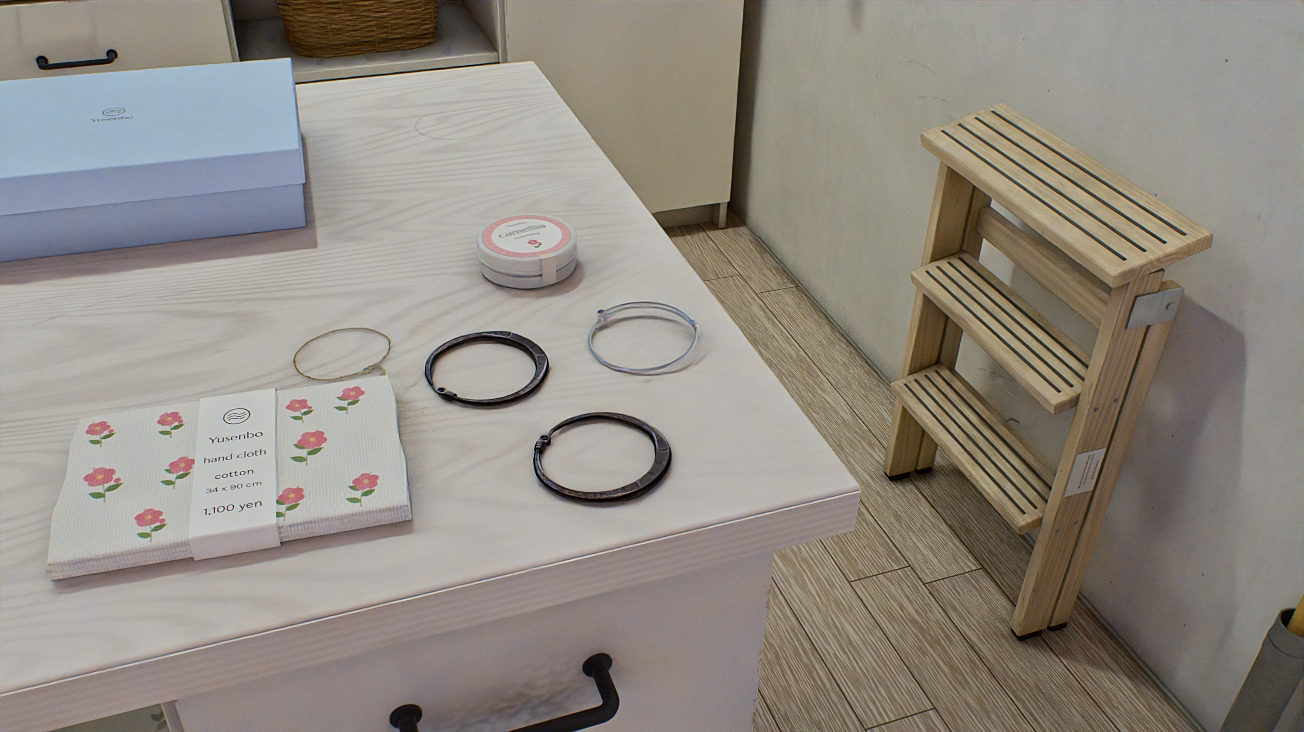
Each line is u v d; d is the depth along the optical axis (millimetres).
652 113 2315
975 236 1597
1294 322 1196
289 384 649
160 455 573
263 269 757
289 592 514
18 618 498
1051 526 1431
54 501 562
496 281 744
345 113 985
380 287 741
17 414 620
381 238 797
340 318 708
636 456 601
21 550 533
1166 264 1211
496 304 726
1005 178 1374
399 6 2119
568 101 2235
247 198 783
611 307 709
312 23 2085
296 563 530
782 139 2313
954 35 1685
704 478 587
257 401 610
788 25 2197
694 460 600
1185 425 1375
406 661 582
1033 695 1481
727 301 2295
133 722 901
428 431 615
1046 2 1478
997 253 1679
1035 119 1542
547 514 562
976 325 1468
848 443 1917
